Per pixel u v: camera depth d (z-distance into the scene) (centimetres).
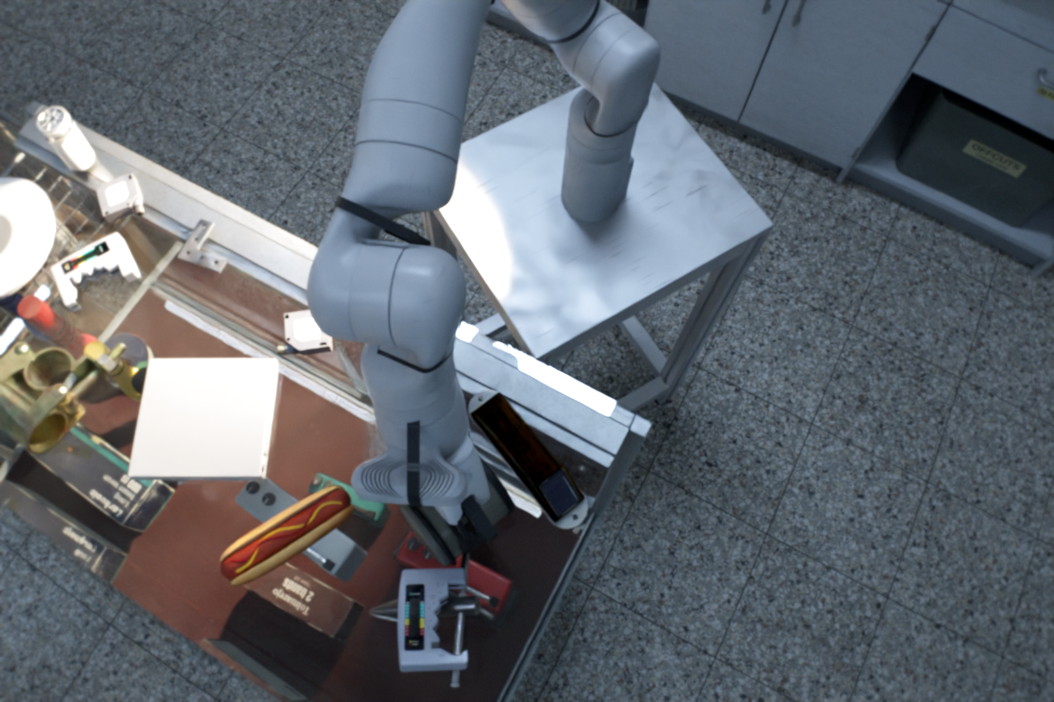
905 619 170.6
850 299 202.4
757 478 183.0
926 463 185.0
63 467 126.1
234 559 79.3
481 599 96.8
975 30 156.0
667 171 119.8
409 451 59.0
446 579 76.9
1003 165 185.3
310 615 115.9
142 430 85.8
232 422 86.4
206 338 145.4
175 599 170.1
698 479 182.7
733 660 167.0
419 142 48.9
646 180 119.1
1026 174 183.6
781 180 217.0
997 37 154.4
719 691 164.5
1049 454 186.1
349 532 131.6
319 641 124.6
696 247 114.5
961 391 192.5
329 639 124.8
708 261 113.6
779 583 173.6
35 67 230.7
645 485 181.9
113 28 236.9
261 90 227.0
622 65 86.7
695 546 176.6
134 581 171.4
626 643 168.1
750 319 199.6
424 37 48.9
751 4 180.6
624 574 173.9
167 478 84.5
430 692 121.9
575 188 109.9
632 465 183.8
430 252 49.7
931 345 197.5
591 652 167.3
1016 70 158.1
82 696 161.1
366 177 49.2
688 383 192.3
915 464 184.9
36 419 81.3
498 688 122.3
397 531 131.8
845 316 200.4
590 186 107.8
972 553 176.5
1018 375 194.5
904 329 199.1
